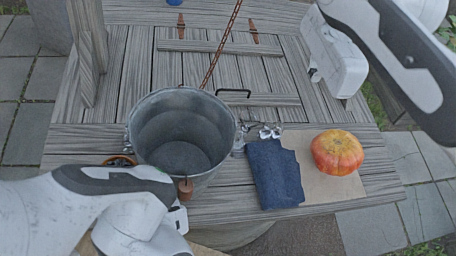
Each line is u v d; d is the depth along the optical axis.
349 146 0.862
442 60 0.200
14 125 1.612
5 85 1.762
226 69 1.125
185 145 0.888
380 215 1.768
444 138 0.207
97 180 0.313
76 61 1.001
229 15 1.351
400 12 0.230
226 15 1.346
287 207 0.798
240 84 1.092
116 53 1.062
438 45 0.211
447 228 1.799
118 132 0.870
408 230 1.736
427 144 2.266
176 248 0.443
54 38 1.895
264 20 1.386
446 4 0.291
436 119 0.209
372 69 2.543
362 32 0.269
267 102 1.042
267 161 0.872
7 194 0.213
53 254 0.239
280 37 1.327
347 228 1.673
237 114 1.005
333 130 0.930
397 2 0.241
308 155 0.962
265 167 0.861
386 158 1.028
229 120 0.707
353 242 1.624
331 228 1.658
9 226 0.196
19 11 2.232
